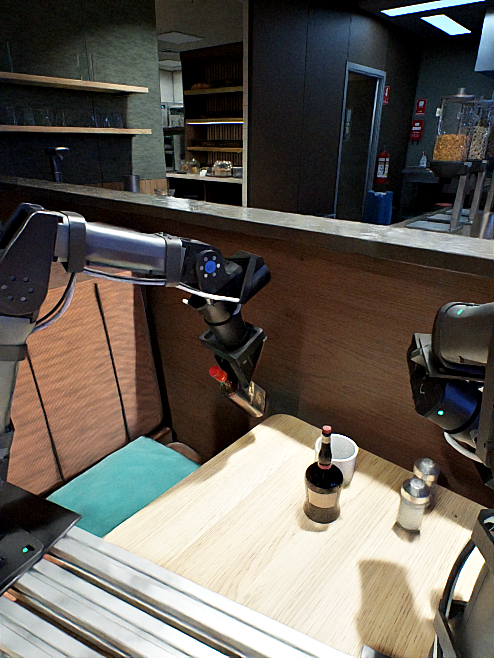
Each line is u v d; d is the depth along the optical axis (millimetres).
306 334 917
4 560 555
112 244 542
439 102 6516
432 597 582
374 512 714
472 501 738
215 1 4789
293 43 4289
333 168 5478
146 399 1251
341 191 6627
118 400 1172
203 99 5267
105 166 3134
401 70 6139
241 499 736
